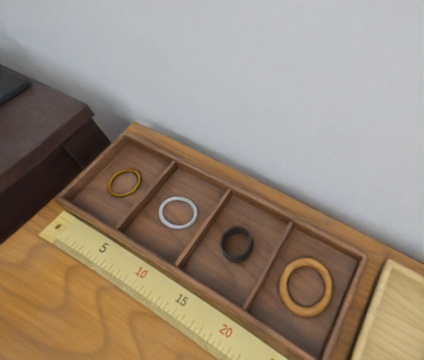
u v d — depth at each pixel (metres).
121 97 0.492
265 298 0.335
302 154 0.357
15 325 0.341
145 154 0.433
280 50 0.258
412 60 0.208
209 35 0.287
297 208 0.390
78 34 0.409
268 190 0.404
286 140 0.352
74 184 0.395
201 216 0.384
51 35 0.449
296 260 0.346
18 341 0.334
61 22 0.407
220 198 0.395
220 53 0.298
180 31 0.304
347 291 0.322
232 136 0.409
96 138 0.462
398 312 0.325
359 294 0.339
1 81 0.435
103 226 0.364
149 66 0.381
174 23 0.300
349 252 0.344
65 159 0.442
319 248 0.359
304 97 0.285
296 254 0.357
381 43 0.210
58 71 0.538
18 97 0.434
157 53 0.352
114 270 0.357
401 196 0.323
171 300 0.339
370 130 0.274
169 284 0.347
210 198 0.396
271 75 0.285
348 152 0.313
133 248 0.357
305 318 0.324
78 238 0.378
